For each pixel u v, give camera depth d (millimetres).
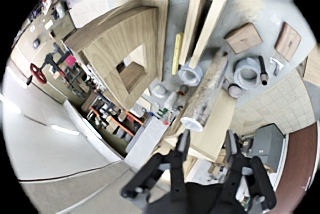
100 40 185
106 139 4536
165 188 2685
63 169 957
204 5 192
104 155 2889
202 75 460
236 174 56
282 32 86
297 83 431
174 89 728
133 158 2972
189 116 192
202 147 346
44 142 919
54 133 1470
